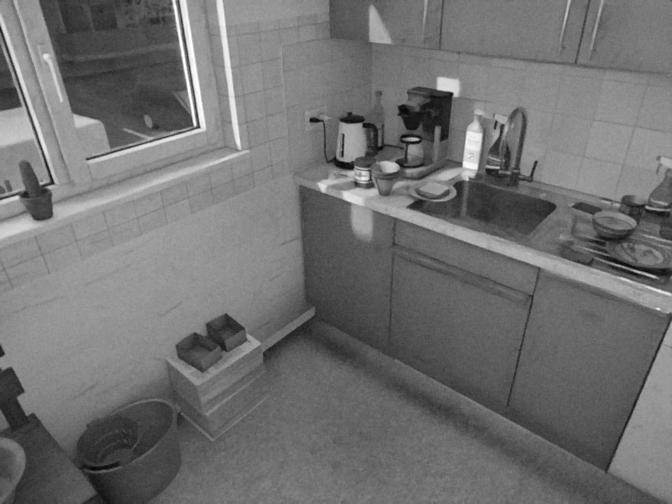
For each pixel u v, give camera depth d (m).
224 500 1.858
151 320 1.939
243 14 1.806
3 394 1.512
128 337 1.881
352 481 1.919
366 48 2.390
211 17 1.793
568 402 1.828
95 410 1.874
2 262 1.452
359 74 2.413
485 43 1.730
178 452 1.944
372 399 2.272
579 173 2.026
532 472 1.942
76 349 1.729
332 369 2.440
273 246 2.350
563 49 1.566
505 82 2.070
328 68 2.232
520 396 1.967
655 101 1.754
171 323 2.022
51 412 1.735
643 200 1.772
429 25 1.837
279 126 2.126
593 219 1.707
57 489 1.405
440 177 2.208
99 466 1.664
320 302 2.590
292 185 2.313
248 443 2.075
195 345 2.093
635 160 1.872
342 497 1.863
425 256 1.984
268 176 2.173
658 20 1.392
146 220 1.776
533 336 1.809
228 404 2.079
